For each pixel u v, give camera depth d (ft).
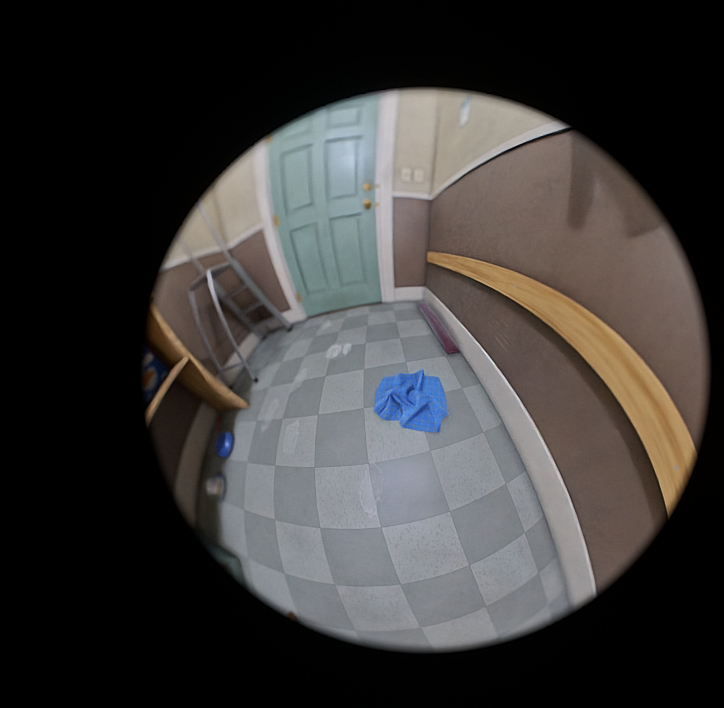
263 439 1.091
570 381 0.782
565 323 0.713
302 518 0.640
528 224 0.657
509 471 1.237
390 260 3.089
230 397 0.971
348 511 0.860
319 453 1.226
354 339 2.725
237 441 0.867
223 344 1.236
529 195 0.446
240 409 1.225
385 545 0.667
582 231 0.302
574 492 0.562
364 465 1.243
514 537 0.666
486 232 1.165
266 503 0.555
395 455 1.366
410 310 3.766
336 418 1.573
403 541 0.721
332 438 1.387
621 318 0.311
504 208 0.756
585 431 0.622
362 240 2.474
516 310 1.228
